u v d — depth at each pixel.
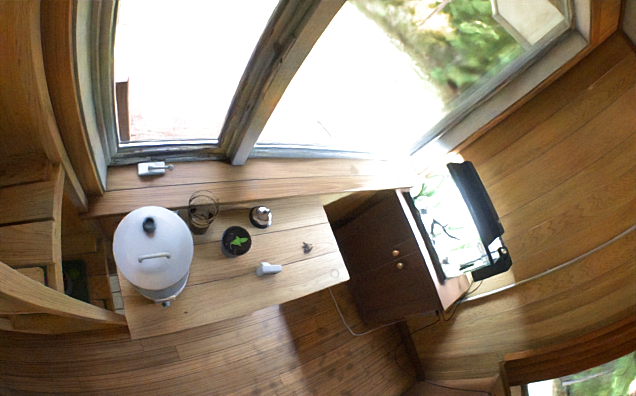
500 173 1.189
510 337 1.135
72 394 0.518
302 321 1.459
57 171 0.304
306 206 1.001
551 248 0.971
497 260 1.008
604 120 0.658
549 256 0.980
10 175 0.207
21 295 0.121
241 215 0.834
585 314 0.767
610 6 0.286
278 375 1.217
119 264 0.373
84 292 0.534
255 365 1.184
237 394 1.047
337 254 0.978
